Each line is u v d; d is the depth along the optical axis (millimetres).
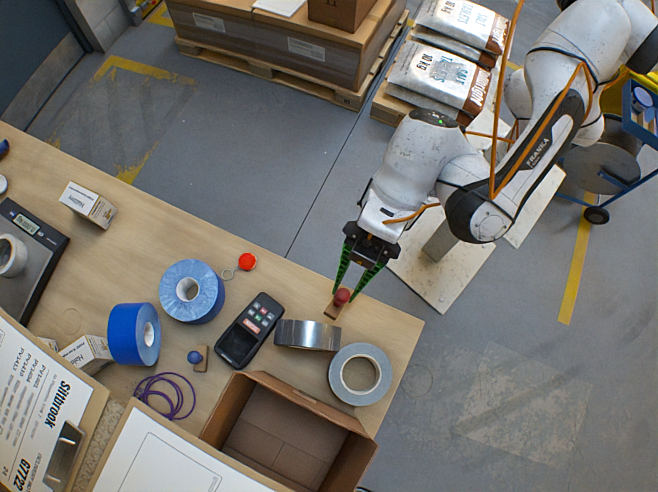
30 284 819
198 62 2212
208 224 931
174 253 908
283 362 835
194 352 770
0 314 439
